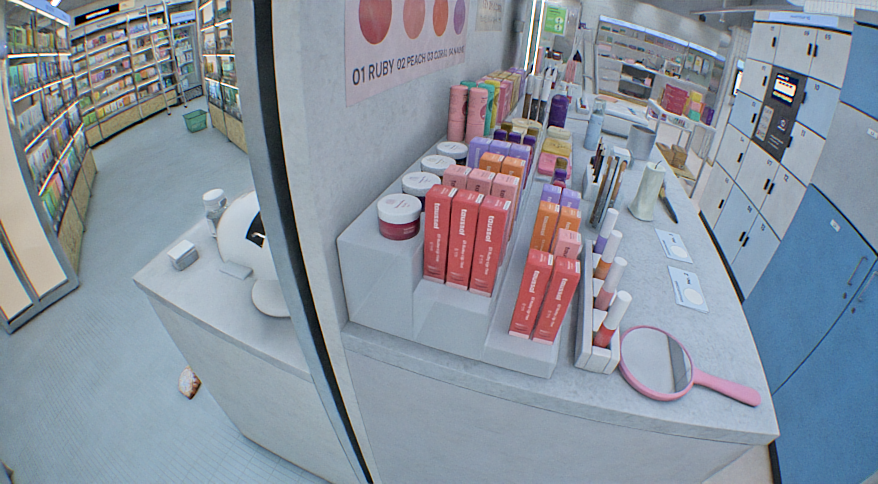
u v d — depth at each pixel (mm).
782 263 1311
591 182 697
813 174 1086
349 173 340
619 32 6577
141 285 608
